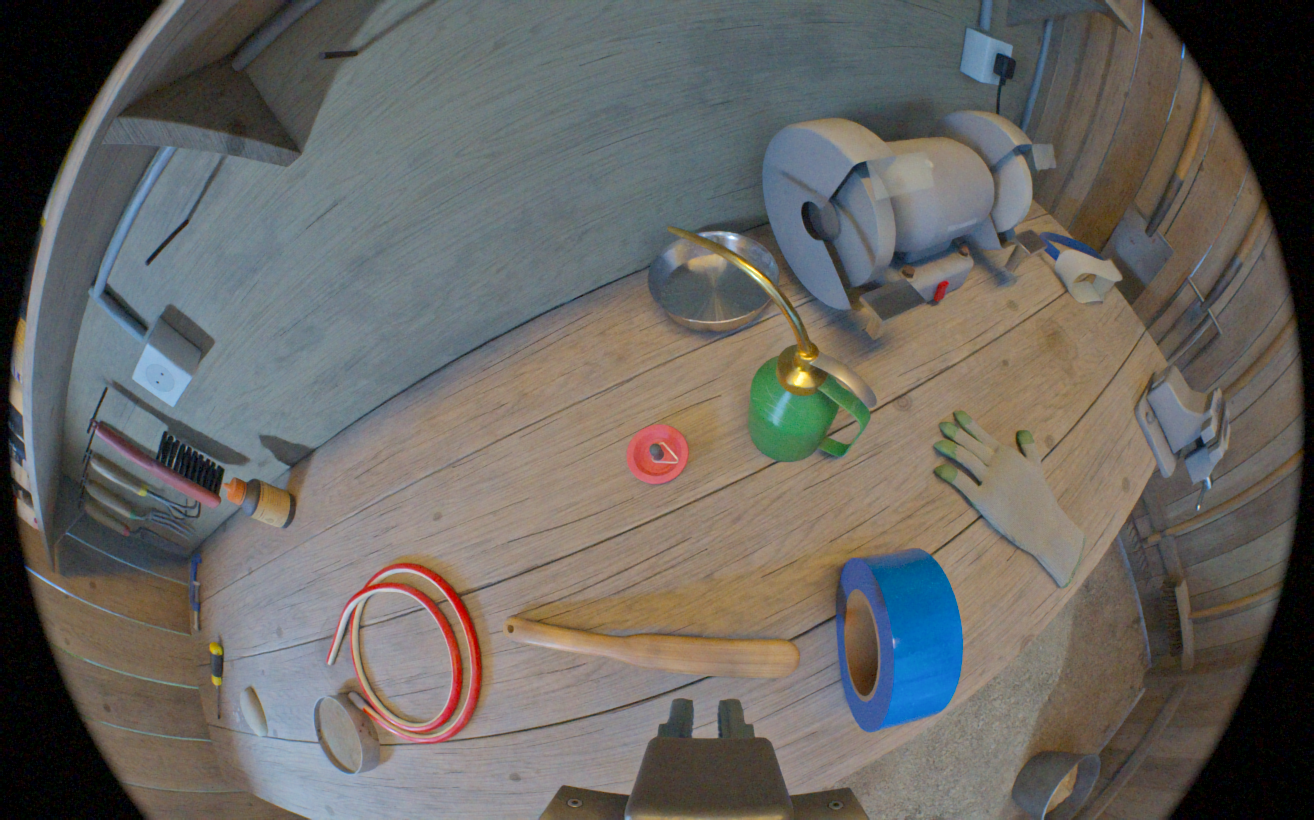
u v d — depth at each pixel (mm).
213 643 341
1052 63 297
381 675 328
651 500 371
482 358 489
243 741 270
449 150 276
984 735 696
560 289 480
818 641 289
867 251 293
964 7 204
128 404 192
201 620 395
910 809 649
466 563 374
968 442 318
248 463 430
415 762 277
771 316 438
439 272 381
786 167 314
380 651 341
